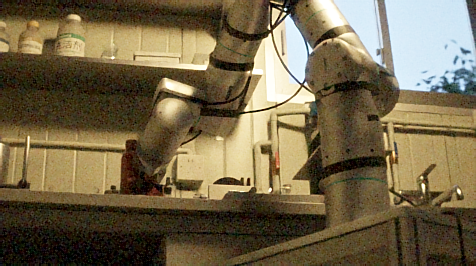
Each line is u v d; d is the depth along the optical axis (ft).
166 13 8.248
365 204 4.250
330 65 4.621
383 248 3.592
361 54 4.678
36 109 7.507
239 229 5.351
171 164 7.574
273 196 5.467
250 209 5.312
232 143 7.810
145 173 6.157
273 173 7.633
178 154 7.515
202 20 8.350
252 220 5.400
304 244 3.986
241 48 5.785
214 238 5.278
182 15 8.298
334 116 4.529
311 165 6.554
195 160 7.526
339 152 4.423
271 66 8.279
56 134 7.445
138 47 8.042
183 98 5.940
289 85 8.370
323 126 4.596
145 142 5.898
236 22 5.736
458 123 8.383
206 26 8.329
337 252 3.784
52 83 7.451
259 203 5.345
